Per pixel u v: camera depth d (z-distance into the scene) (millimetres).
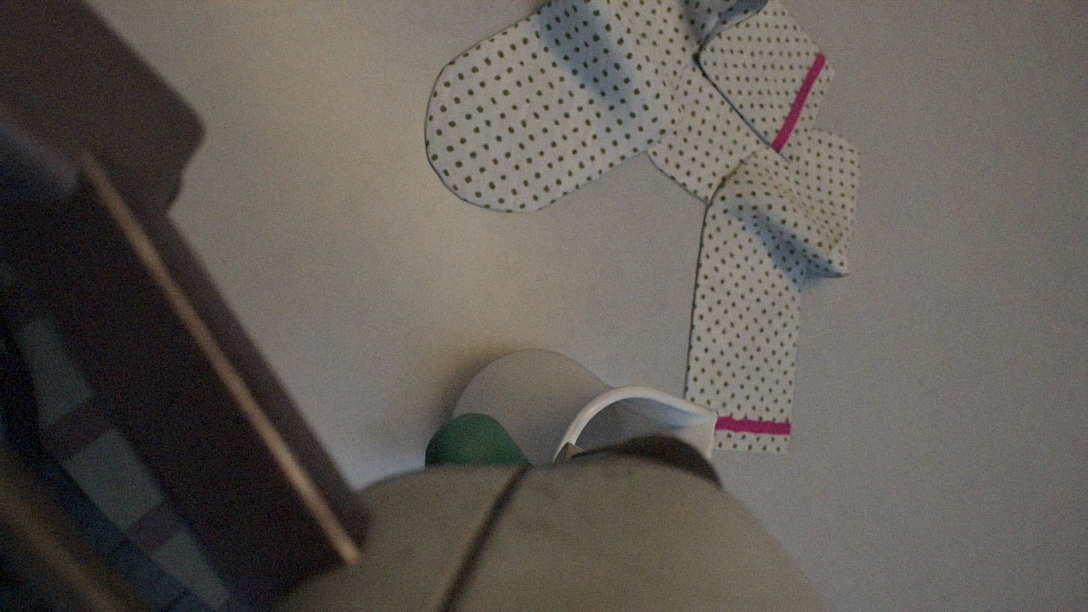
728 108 319
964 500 409
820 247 312
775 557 57
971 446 413
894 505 377
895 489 377
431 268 251
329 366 233
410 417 246
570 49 272
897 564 378
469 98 257
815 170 340
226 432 51
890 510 375
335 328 234
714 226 314
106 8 203
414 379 247
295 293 228
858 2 369
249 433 51
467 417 121
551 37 272
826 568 350
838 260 313
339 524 53
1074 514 473
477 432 117
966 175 415
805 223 310
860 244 366
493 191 261
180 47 213
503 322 265
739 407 319
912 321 387
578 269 281
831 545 352
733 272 319
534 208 270
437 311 252
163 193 58
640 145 284
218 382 51
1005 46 439
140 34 208
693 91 309
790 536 338
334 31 236
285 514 52
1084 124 488
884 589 372
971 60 420
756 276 325
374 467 240
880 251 374
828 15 357
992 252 427
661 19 300
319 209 232
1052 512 458
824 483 350
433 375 251
